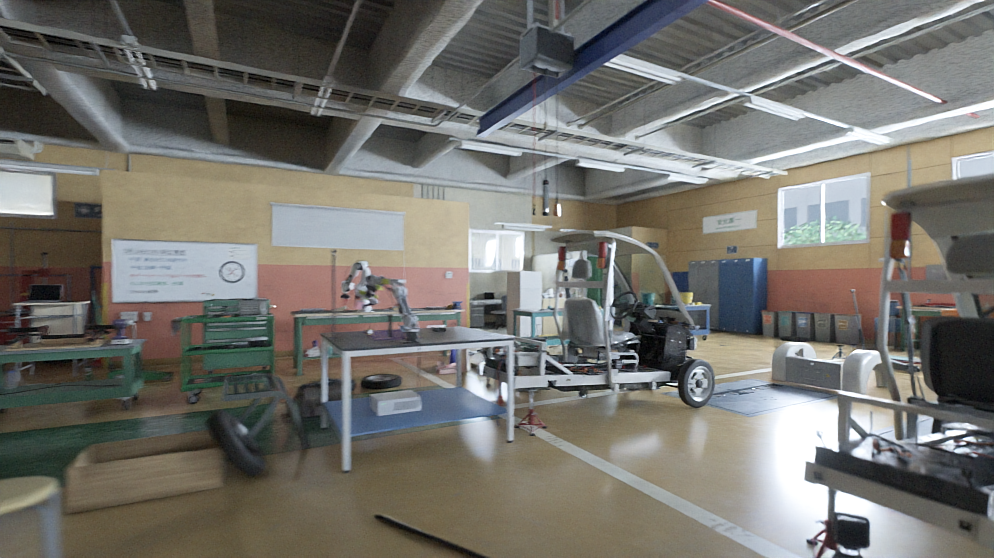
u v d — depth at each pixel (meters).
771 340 9.782
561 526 2.304
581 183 14.544
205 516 2.399
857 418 4.147
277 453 3.285
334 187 11.170
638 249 4.447
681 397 4.435
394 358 7.403
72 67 5.603
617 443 3.496
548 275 13.067
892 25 5.373
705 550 2.098
